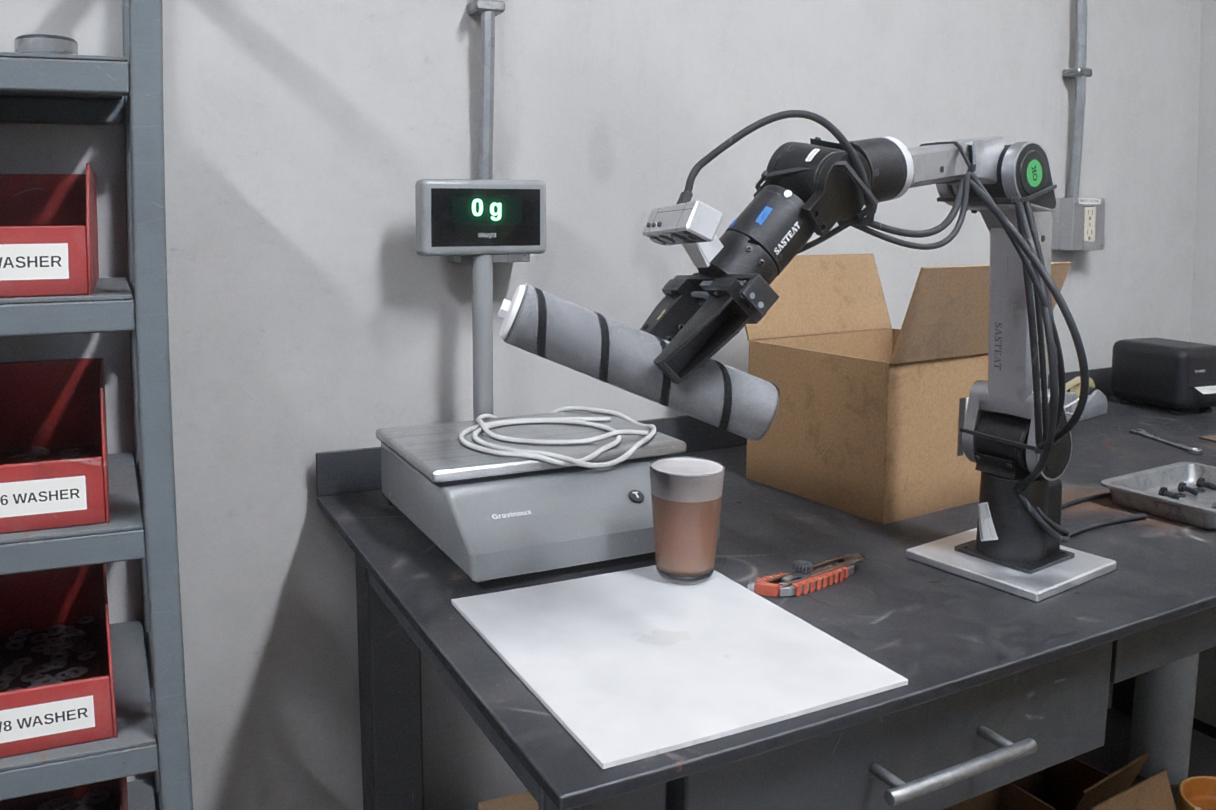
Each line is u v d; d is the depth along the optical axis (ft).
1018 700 2.716
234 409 4.067
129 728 3.050
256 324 4.082
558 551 3.183
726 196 5.018
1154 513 3.716
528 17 4.494
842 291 4.753
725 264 2.509
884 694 2.361
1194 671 5.383
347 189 4.203
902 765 2.534
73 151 3.738
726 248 2.535
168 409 2.929
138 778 3.995
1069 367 6.267
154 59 2.841
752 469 4.396
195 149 3.930
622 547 3.284
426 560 3.377
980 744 2.661
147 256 2.873
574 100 4.621
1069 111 6.102
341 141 4.177
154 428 2.915
